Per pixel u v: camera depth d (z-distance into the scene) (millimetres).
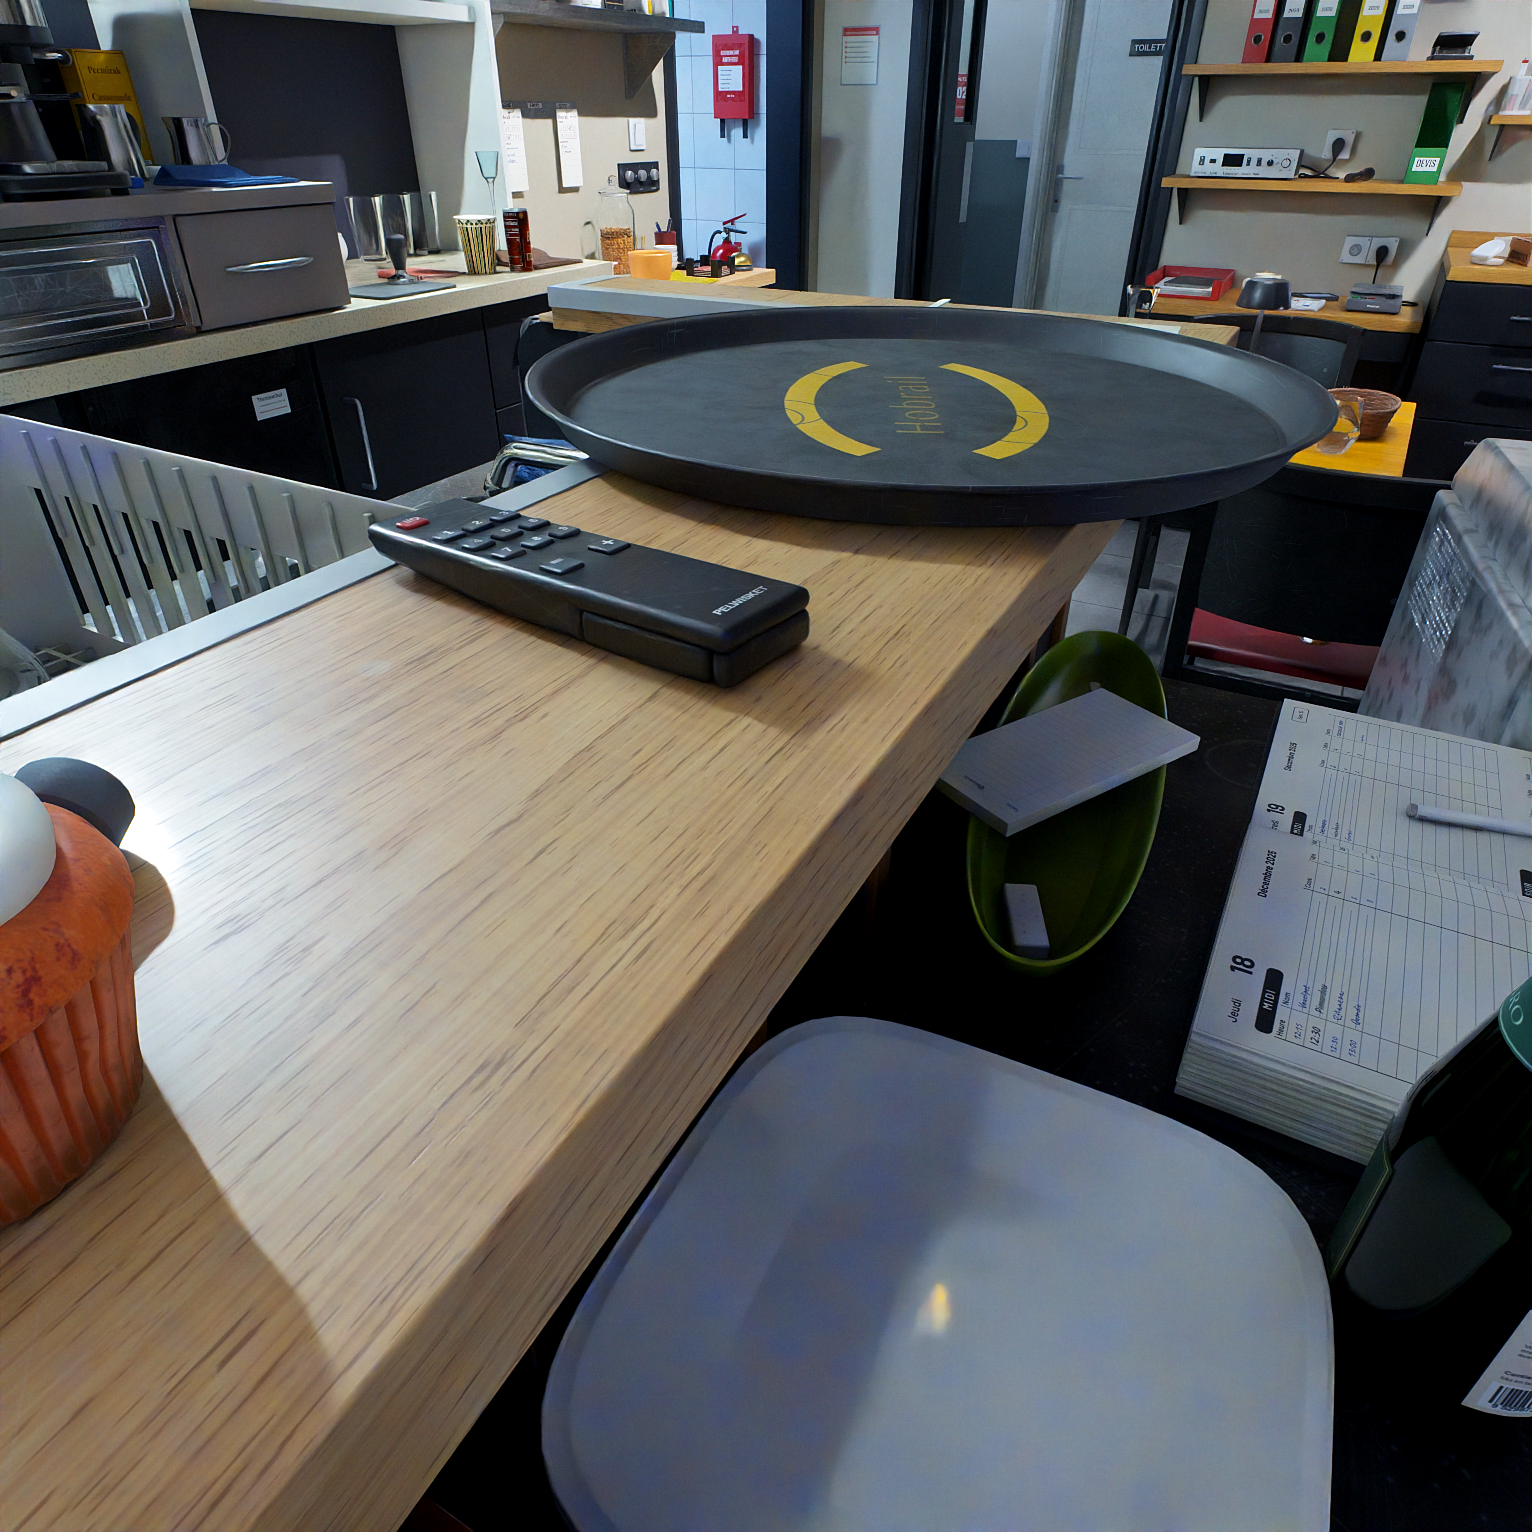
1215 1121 516
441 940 227
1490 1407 370
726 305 977
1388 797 747
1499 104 3238
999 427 577
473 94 2363
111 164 1699
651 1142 216
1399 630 1510
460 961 221
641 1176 216
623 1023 206
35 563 714
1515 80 3115
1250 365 648
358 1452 151
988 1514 357
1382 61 3120
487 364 2183
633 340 717
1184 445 549
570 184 2996
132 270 1499
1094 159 5484
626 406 611
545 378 601
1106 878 662
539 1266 186
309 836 259
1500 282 2999
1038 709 846
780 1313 417
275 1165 178
